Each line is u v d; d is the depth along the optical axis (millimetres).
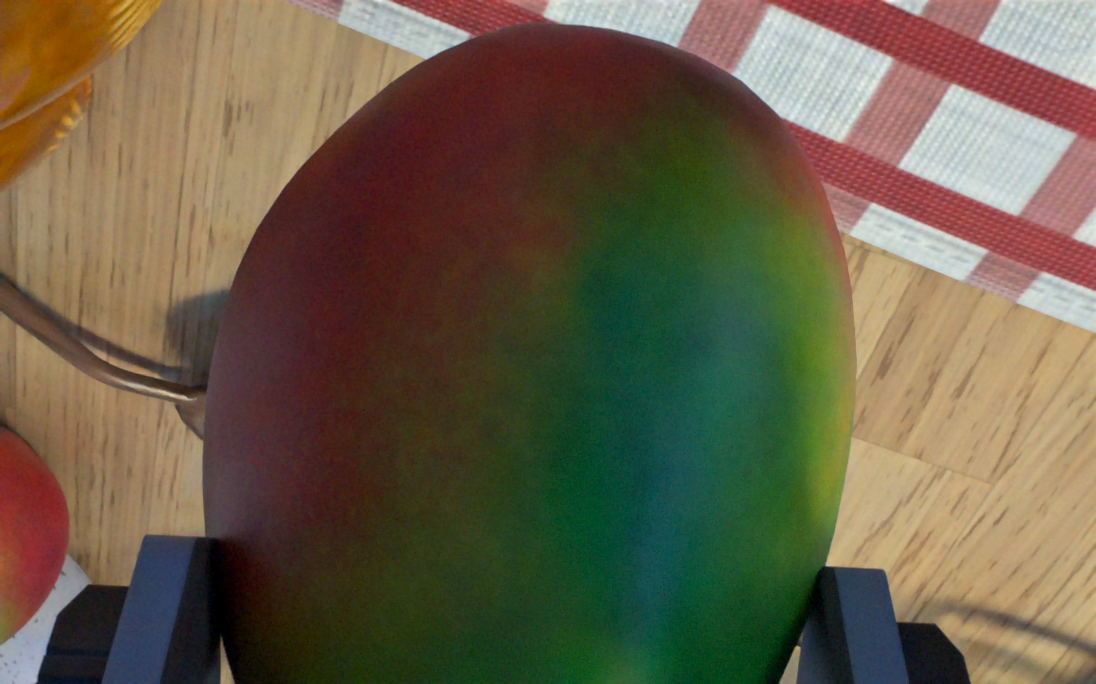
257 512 215
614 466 199
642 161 210
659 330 204
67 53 493
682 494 201
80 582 734
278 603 211
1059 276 513
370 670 203
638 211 207
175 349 634
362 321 209
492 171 210
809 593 219
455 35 504
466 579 199
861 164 501
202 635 216
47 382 665
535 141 211
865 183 506
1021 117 480
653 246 206
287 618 210
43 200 597
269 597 212
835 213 516
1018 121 481
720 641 205
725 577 204
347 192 219
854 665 208
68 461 696
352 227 216
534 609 198
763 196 213
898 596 635
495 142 212
